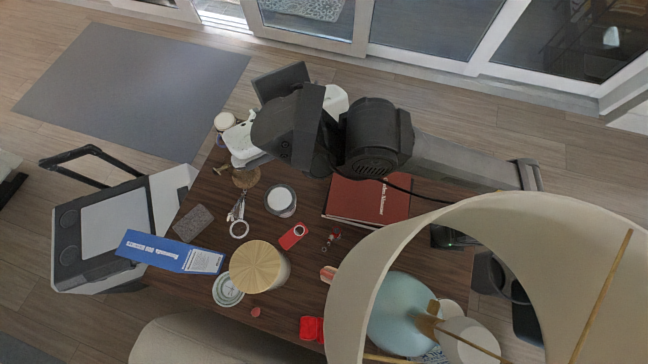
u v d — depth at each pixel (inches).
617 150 61.90
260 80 11.01
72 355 49.62
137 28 83.90
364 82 72.24
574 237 9.49
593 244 9.07
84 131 69.05
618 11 53.35
